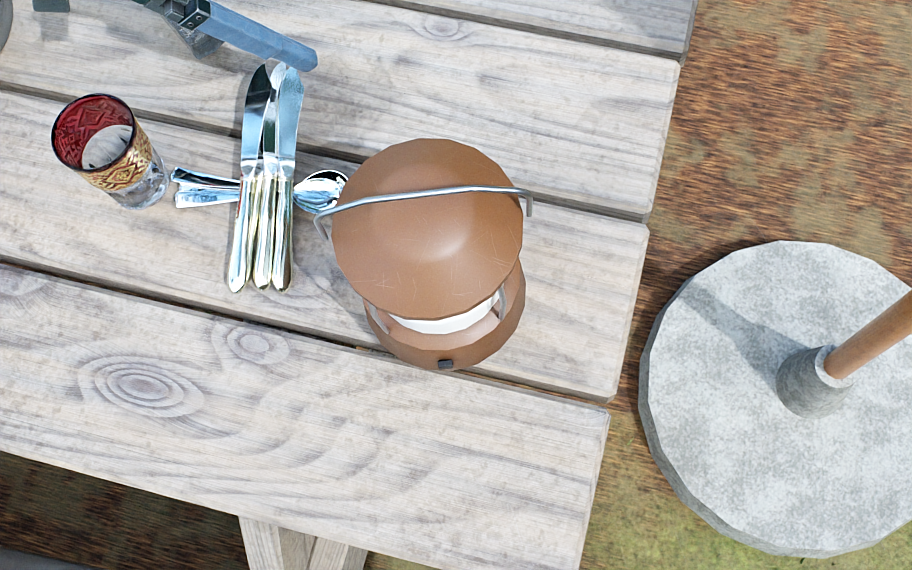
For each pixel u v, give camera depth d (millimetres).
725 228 1508
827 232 1496
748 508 1324
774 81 1582
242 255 723
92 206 767
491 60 787
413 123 773
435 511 678
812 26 1610
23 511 1432
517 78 780
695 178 1537
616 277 724
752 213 1513
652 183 746
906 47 1588
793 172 1531
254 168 732
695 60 1603
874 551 1345
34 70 809
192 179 756
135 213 763
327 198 746
